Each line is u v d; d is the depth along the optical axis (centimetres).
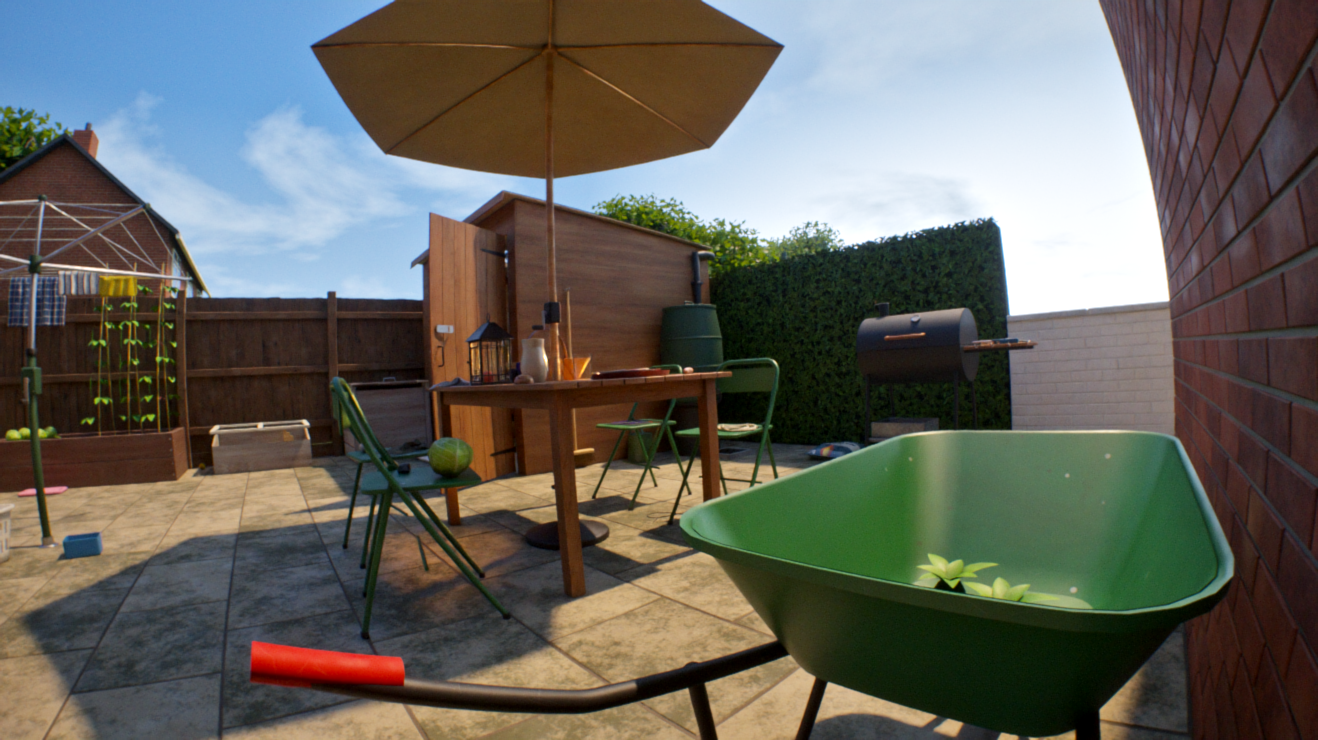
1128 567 59.9
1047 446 92.6
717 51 223.1
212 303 441.7
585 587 178.1
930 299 380.8
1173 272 132.4
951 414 371.4
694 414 459.5
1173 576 36.7
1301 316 31.2
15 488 243.2
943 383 377.4
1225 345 66.6
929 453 109.1
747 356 525.2
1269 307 41.0
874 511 92.2
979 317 352.5
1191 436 110.5
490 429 384.0
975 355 303.1
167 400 404.8
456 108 266.4
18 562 129.9
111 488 296.9
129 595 129.5
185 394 413.5
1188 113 66.4
